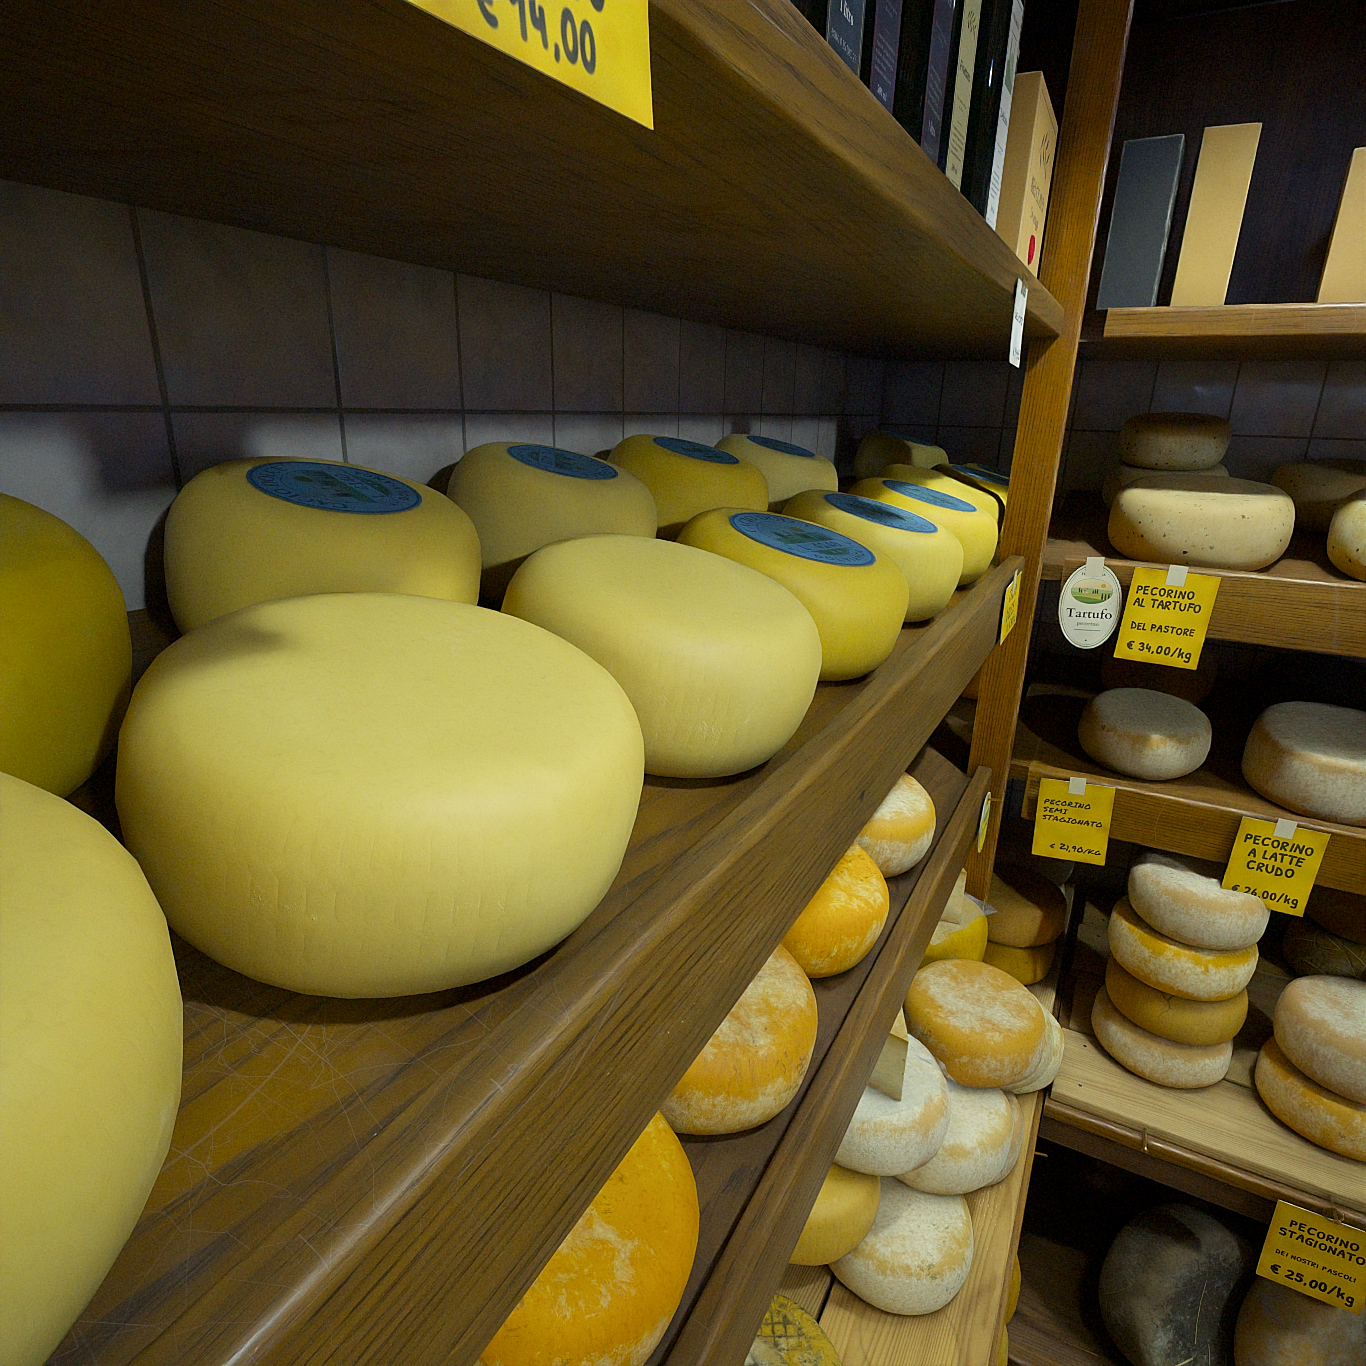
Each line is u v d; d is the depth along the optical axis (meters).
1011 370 1.323
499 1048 0.212
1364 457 1.147
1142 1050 1.038
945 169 0.510
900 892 0.808
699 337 0.846
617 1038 0.247
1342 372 1.134
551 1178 0.227
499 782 0.225
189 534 0.341
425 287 0.531
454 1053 0.232
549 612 0.362
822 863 0.416
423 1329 0.187
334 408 0.488
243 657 0.249
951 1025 0.852
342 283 0.478
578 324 0.672
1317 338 0.839
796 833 0.368
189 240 0.401
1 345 0.344
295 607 0.286
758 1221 0.459
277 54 0.206
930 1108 0.752
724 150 0.273
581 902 0.251
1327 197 1.093
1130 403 1.259
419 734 0.235
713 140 0.263
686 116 0.242
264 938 0.213
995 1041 0.835
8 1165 0.123
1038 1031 0.856
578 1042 0.227
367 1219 0.168
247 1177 0.191
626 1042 0.253
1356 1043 0.912
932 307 0.670
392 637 0.284
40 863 0.164
